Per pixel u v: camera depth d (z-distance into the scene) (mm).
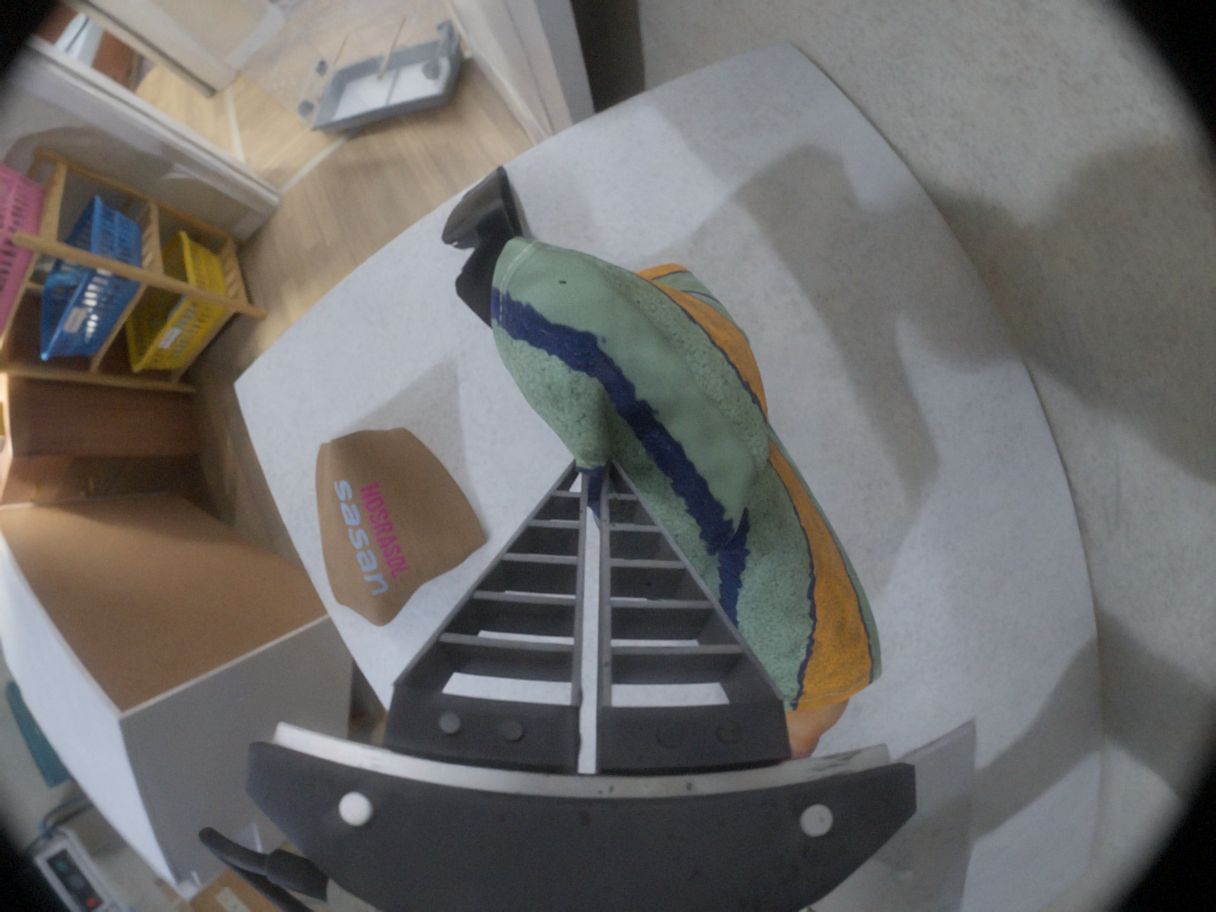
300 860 54
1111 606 229
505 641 88
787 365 285
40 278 663
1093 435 218
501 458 312
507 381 311
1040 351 247
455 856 51
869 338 276
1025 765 248
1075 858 218
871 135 269
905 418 273
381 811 54
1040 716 248
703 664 92
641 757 70
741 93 283
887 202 270
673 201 293
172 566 790
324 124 1100
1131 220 115
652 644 299
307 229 1197
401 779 60
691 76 289
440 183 1130
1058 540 250
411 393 321
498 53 699
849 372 279
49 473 693
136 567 704
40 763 745
